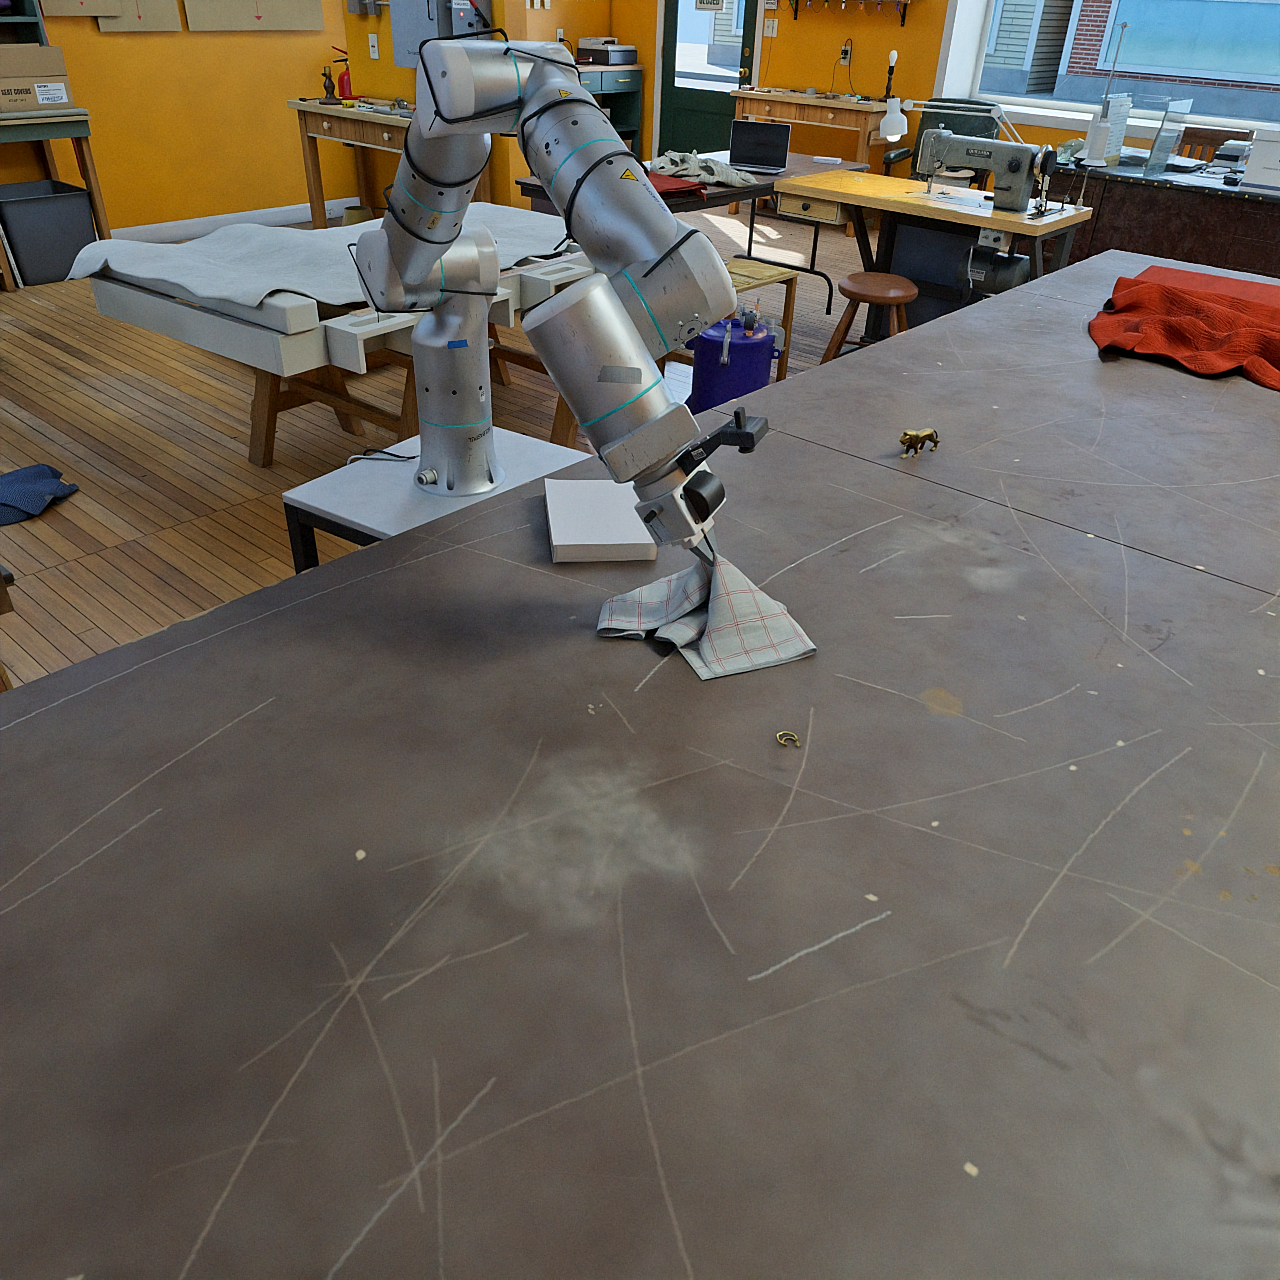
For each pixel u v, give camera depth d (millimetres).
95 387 4150
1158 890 820
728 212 7791
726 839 852
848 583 1227
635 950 751
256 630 1095
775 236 7145
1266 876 837
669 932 766
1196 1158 629
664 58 8181
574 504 1326
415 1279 555
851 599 1195
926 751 960
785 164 4883
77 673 1017
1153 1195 609
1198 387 1909
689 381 4463
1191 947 771
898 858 840
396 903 781
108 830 835
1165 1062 686
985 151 4021
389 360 3159
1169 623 1175
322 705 987
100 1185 592
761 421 974
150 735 940
